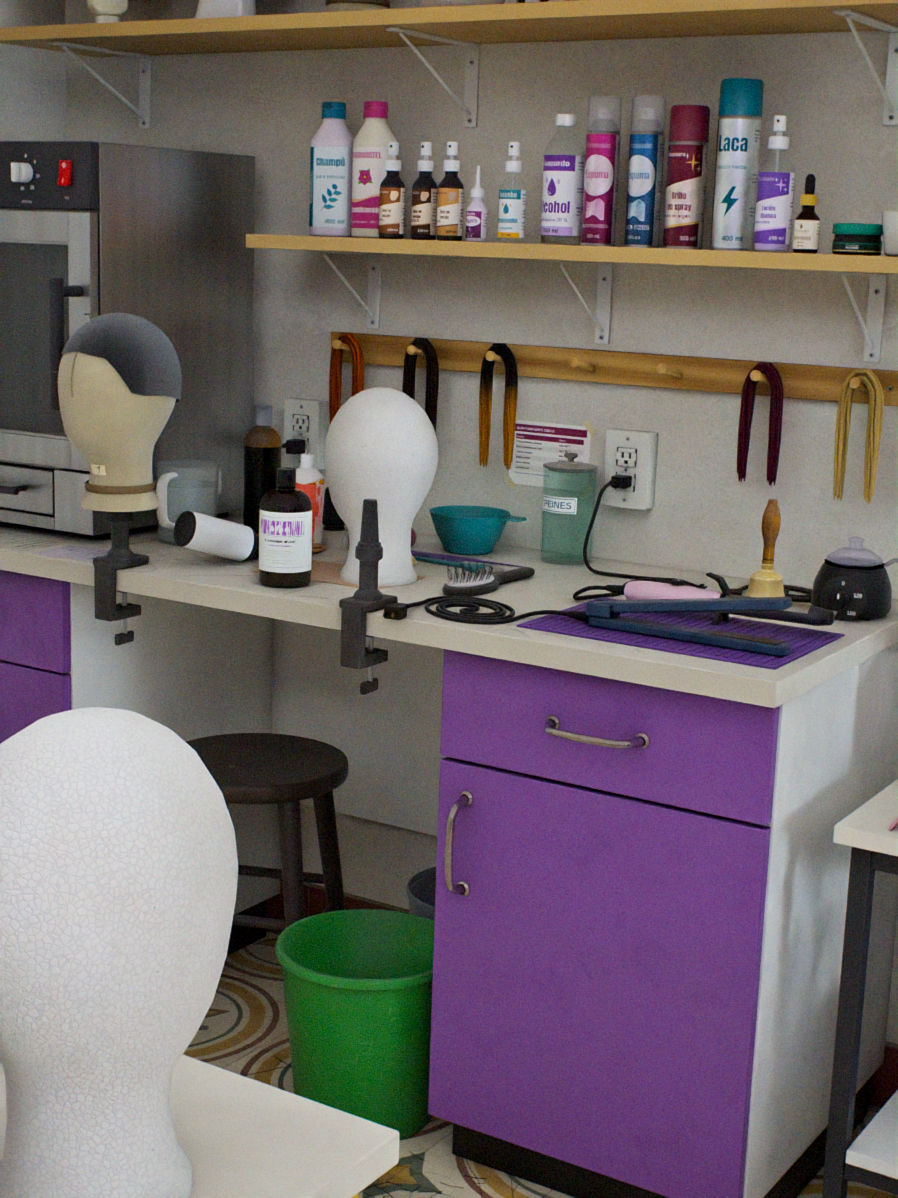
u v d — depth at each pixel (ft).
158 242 9.214
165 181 9.194
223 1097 3.619
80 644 8.993
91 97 10.641
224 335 9.769
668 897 7.231
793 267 7.747
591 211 8.497
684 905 7.196
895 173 8.101
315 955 8.822
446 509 9.412
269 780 8.949
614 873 7.352
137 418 8.204
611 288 8.952
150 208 9.127
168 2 10.213
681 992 7.268
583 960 7.504
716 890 7.105
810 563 8.622
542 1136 7.765
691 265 8.009
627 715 7.201
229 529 8.626
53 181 8.865
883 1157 7.106
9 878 2.829
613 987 7.443
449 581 8.146
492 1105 7.887
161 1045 3.071
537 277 9.190
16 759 2.947
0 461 9.485
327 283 9.917
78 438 8.190
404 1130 8.402
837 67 8.169
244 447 9.422
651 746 7.163
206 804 3.073
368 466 8.064
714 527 8.869
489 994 7.800
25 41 9.788
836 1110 7.149
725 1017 7.174
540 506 9.396
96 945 2.849
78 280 8.878
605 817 7.333
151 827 2.926
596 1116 7.593
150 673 9.485
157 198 9.161
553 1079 7.685
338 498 8.284
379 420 8.060
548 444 9.306
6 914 2.824
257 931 10.704
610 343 9.022
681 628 7.315
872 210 8.186
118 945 2.868
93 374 8.077
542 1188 8.027
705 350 8.745
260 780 8.946
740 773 6.966
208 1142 3.438
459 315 9.482
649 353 8.893
